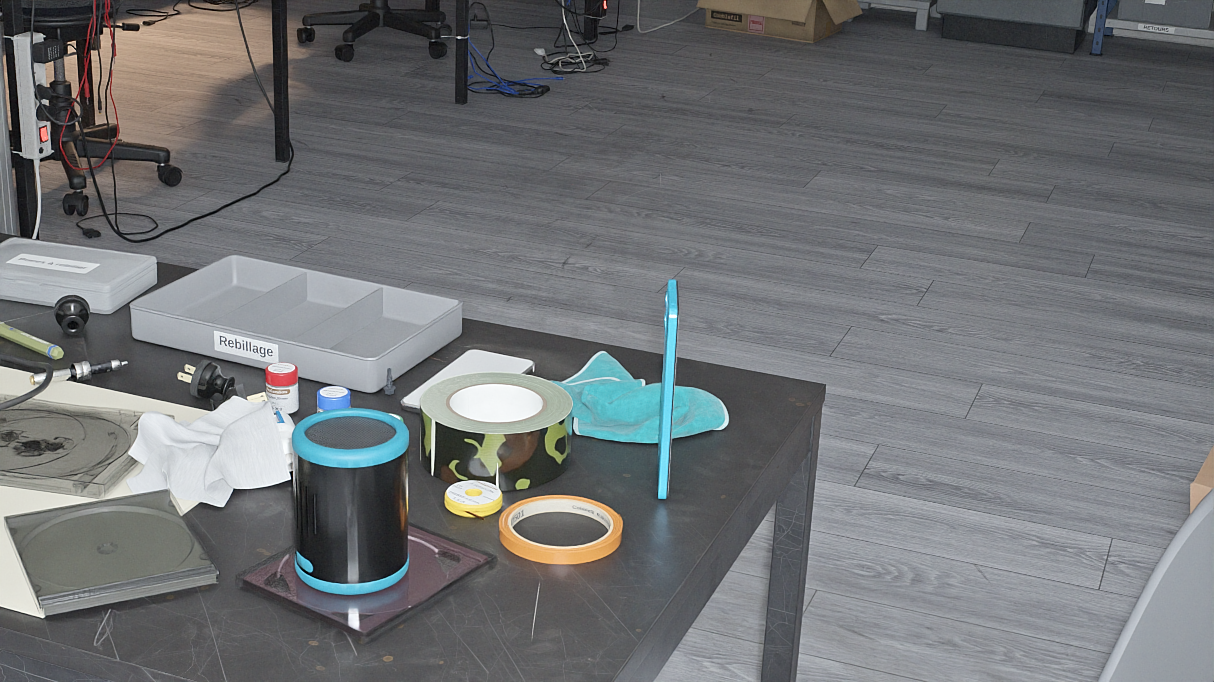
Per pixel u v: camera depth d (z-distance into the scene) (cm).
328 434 122.9
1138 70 637.7
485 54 615.2
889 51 648.1
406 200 456.2
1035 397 353.5
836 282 411.8
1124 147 536.4
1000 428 338.7
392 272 405.4
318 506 121.1
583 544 134.0
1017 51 658.3
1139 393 357.6
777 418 157.2
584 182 477.6
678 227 444.9
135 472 141.1
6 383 156.1
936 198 477.9
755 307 394.2
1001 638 266.7
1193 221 468.9
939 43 665.2
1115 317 398.1
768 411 158.5
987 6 656.5
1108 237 452.7
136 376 159.7
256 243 420.1
